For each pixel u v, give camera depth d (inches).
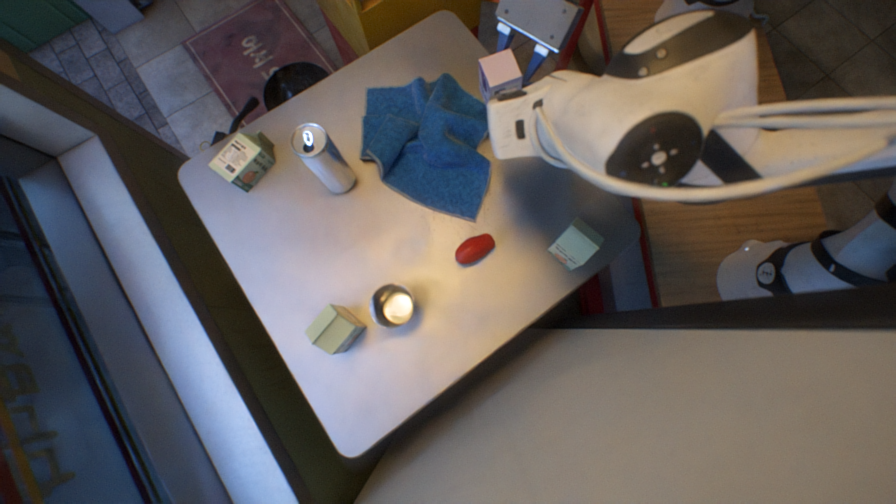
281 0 66.10
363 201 27.38
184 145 59.63
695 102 10.76
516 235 26.74
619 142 10.85
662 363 12.64
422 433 30.89
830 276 21.01
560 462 11.30
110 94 61.89
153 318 24.22
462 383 41.71
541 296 25.69
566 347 23.90
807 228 30.40
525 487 11.37
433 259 26.33
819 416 6.60
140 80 62.53
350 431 23.66
